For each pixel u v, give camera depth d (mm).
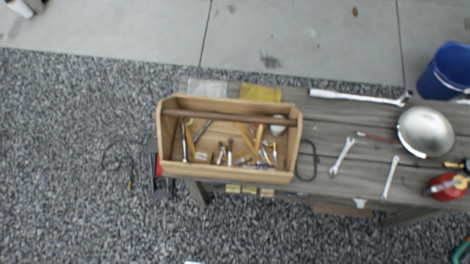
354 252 1614
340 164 1144
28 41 2125
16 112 1923
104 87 1987
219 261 1601
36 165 1797
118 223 1668
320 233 1651
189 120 1202
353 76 2009
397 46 2097
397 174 1129
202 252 1615
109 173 1780
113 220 1680
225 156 1131
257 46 2102
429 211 1232
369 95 1253
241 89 1252
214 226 1667
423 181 1119
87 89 1983
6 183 1758
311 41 2116
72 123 1899
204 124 1196
